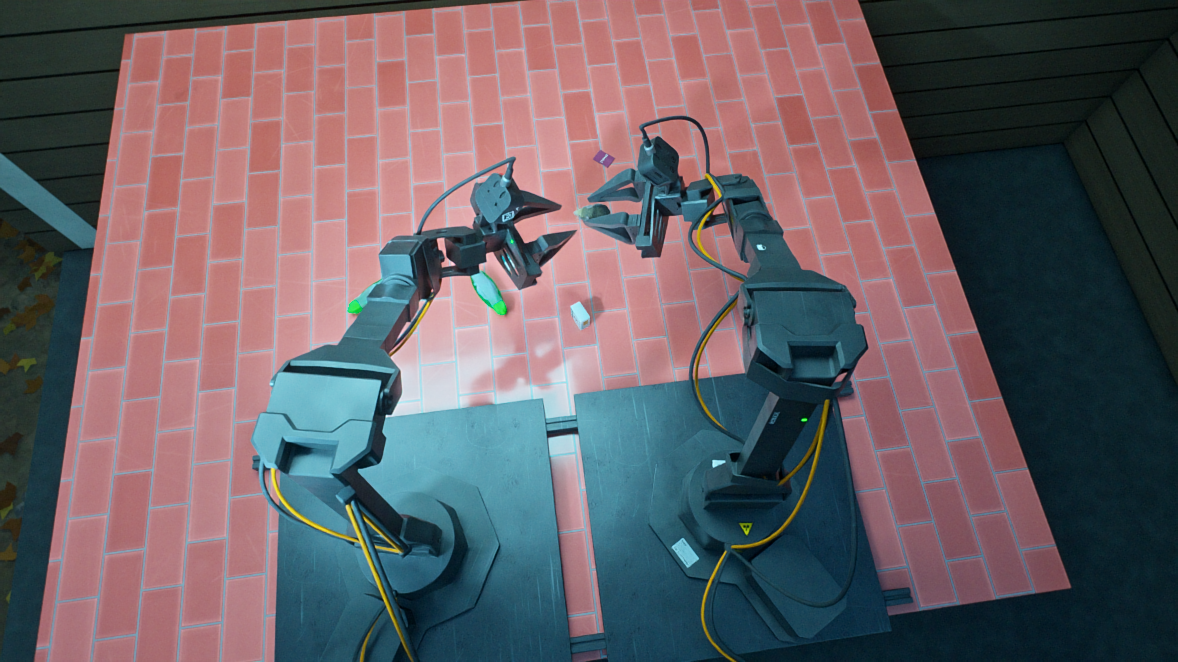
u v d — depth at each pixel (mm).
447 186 1210
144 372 1074
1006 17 1708
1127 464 1893
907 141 1267
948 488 1035
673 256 1169
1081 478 1876
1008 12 1693
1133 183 2030
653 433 1029
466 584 938
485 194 831
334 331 1106
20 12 1324
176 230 1167
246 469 1023
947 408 1081
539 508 986
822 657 1699
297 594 937
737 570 952
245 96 1272
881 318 1135
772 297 644
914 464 1047
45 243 2004
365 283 1138
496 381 1081
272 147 1232
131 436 1037
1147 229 2002
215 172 1211
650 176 863
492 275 1149
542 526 977
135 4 1343
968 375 1102
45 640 934
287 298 1126
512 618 932
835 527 985
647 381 1087
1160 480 1879
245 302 1121
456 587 936
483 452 1013
